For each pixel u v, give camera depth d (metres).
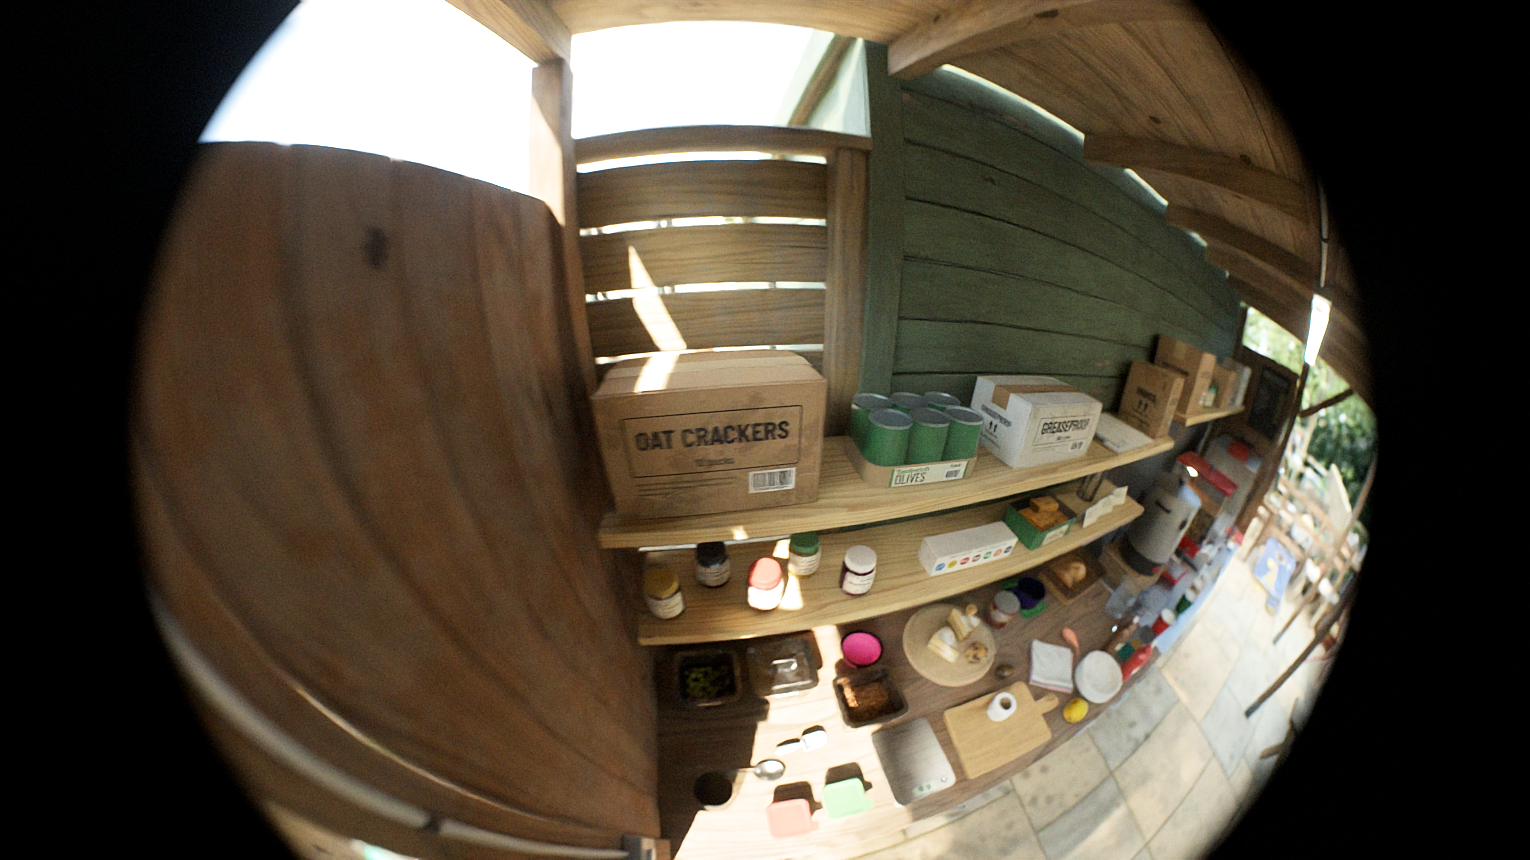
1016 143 0.484
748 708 0.798
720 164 0.528
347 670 0.086
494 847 0.098
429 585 0.182
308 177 0.057
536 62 0.288
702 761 0.657
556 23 0.240
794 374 0.475
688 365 0.520
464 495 0.247
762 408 0.459
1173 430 1.029
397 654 0.130
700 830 0.488
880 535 0.857
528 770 0.211
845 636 0.947
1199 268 0.646
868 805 0.495
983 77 0.391
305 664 0.059
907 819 0.470
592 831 0.229
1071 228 0.581
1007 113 0.450
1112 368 0.793
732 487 0.507
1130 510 0.799
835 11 0.289
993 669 0.801
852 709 0.757
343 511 0.117
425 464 0.200
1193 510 0.648
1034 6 0.104
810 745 0.687
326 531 0.102
